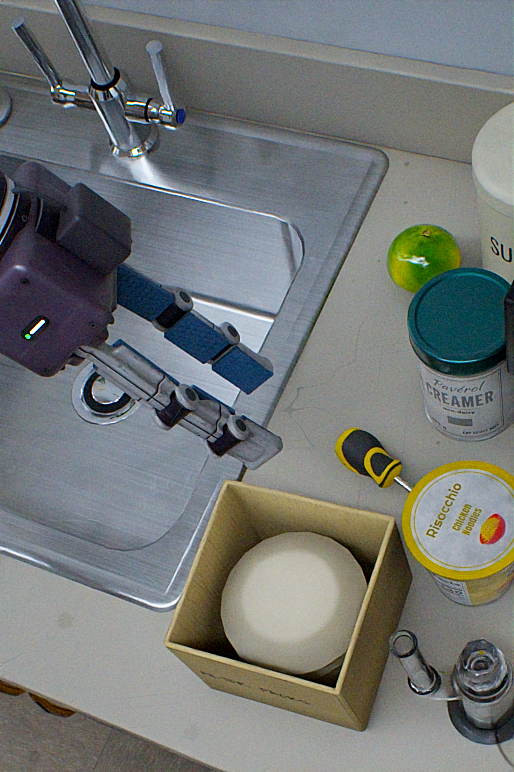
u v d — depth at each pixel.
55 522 1.172
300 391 0.969
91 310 0.560
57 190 0.586
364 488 0.922
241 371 0.704
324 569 0.804
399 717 0.845
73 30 0.974
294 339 0.985
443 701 0.843
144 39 1.046
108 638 0.921
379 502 0.914
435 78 0.938
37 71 1.167
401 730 0.841
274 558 0.815
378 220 1.018
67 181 1.142
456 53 0.925
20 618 0.945
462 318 0.814
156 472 1.168
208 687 0.887
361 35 0.951
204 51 1.027
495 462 0.906
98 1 1.051
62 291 0.548
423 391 0.892
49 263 0.547
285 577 0.807
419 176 1.027
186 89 1.090
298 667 0.792
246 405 0.973
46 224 0.556
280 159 1.066
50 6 1.068
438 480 0.795
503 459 0.905
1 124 1.159
